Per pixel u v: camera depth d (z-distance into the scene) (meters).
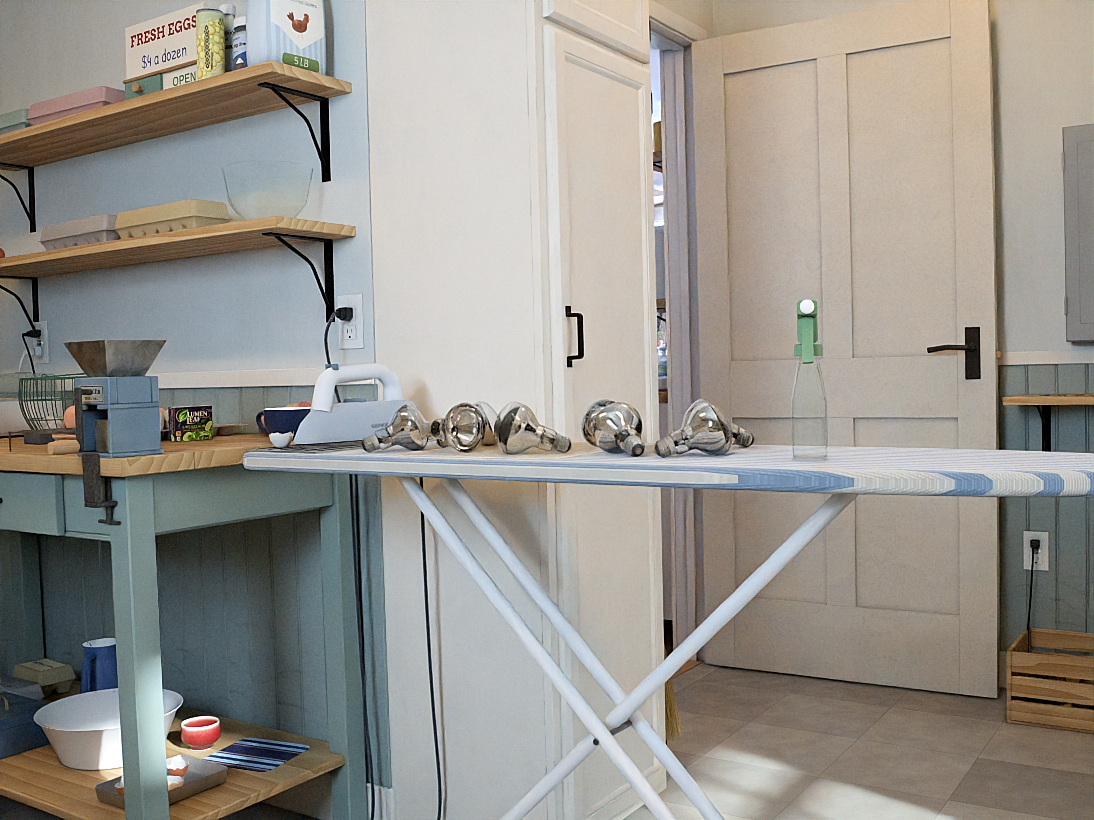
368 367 2.000
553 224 2.046
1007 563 3.222
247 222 2.144
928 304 3.175
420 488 1.824
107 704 2.429
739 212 3.466
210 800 2.045
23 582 2.928
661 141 3.790
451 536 1.782
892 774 2.583
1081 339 2.993
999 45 3.164
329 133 2.311
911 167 3.181
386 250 2.240
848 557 3.321
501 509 2.109
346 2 2.268
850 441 3.301
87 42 2.770
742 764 2.685
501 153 2.070
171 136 2.598
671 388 3.656
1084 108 3.047
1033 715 2.881
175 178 2.597
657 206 7.700
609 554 2.218
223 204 2.373
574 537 2.094
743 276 3.470
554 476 1.513
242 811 2.464
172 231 2.275
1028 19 3.116
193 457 1.912
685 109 3.581
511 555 1.844
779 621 3.445
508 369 2.085
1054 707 2.850
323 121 2.314
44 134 2.543
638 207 2.321
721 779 2.591
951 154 3.120
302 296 2.377
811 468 1.323
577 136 2.117
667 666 1.625
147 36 2.453
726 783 2.564
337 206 2.308
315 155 2.337
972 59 3.063
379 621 2.297
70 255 2.478
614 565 2.235
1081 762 2.608
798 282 3.377
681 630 3.679
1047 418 3.140
